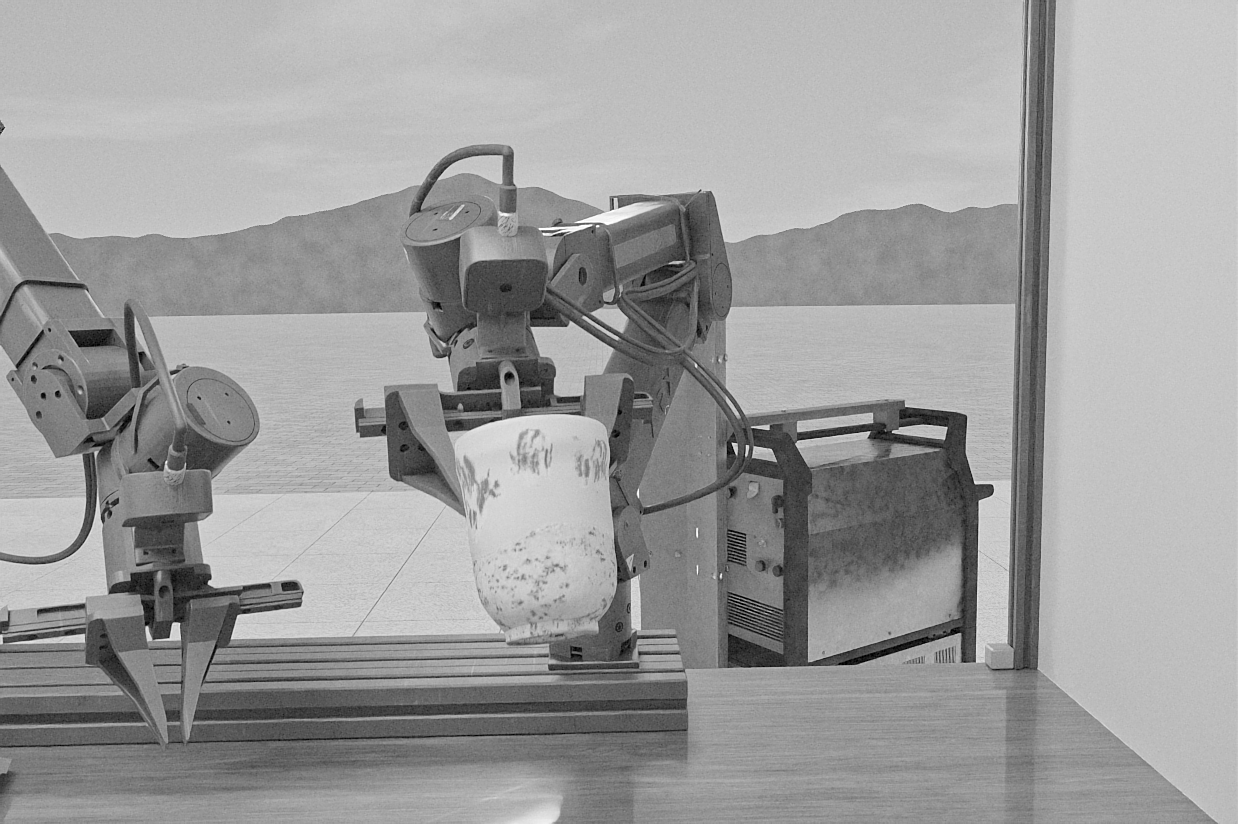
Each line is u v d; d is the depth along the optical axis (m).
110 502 0.678
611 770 0.739
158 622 0.648
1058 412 0.870
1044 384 0.893
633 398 0.620
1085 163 0.815
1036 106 0.869
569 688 0.797
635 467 0.851
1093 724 0.803
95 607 0.625
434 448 0.569
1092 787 0.703
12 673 0.833
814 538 2.324
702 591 2.376
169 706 0.792
